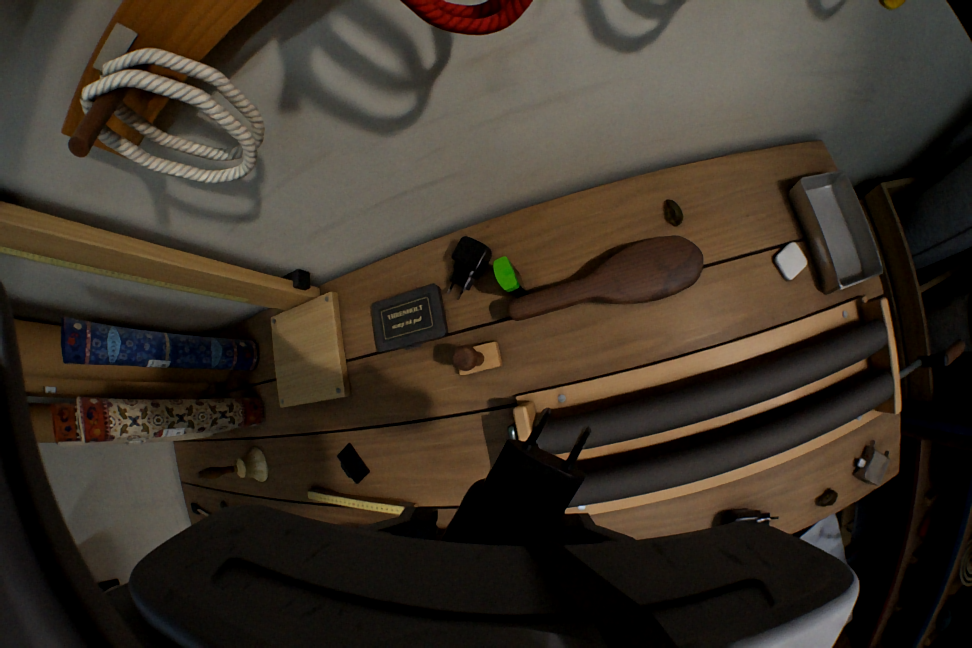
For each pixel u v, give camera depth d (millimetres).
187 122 198
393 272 559
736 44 197
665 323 405
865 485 242
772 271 353
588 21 198
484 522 119
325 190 367
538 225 480
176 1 82
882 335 220
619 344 425
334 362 559
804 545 53
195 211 316
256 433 654
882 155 326
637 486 331
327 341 569
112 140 112
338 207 410
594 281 398
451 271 521
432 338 502
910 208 335
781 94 253
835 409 247
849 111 240
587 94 287
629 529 387
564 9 186
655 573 71
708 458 306
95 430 294
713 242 389
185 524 773
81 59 78
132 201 247
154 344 438
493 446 469
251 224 385
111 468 597
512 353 475
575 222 462
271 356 652
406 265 551
